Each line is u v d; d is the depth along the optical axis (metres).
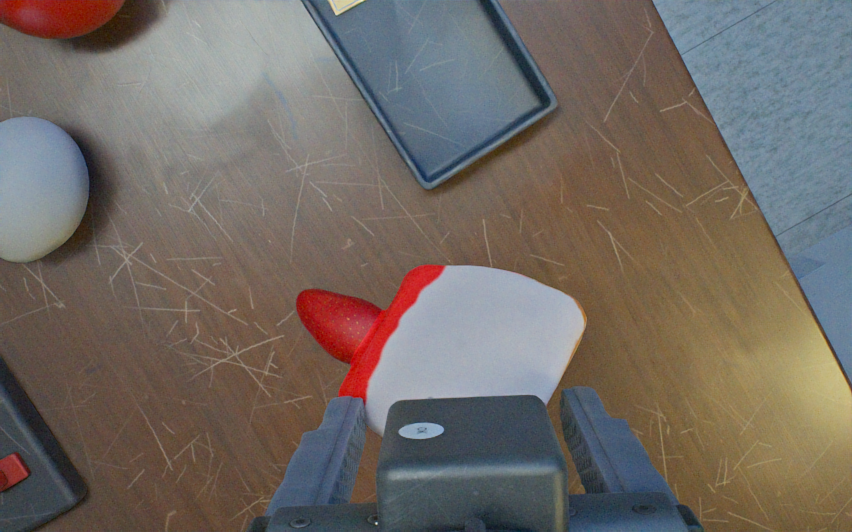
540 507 0.139
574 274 0.513
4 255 0.455
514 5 0.491
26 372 0.510
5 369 0.502
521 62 0.483
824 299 1.044
